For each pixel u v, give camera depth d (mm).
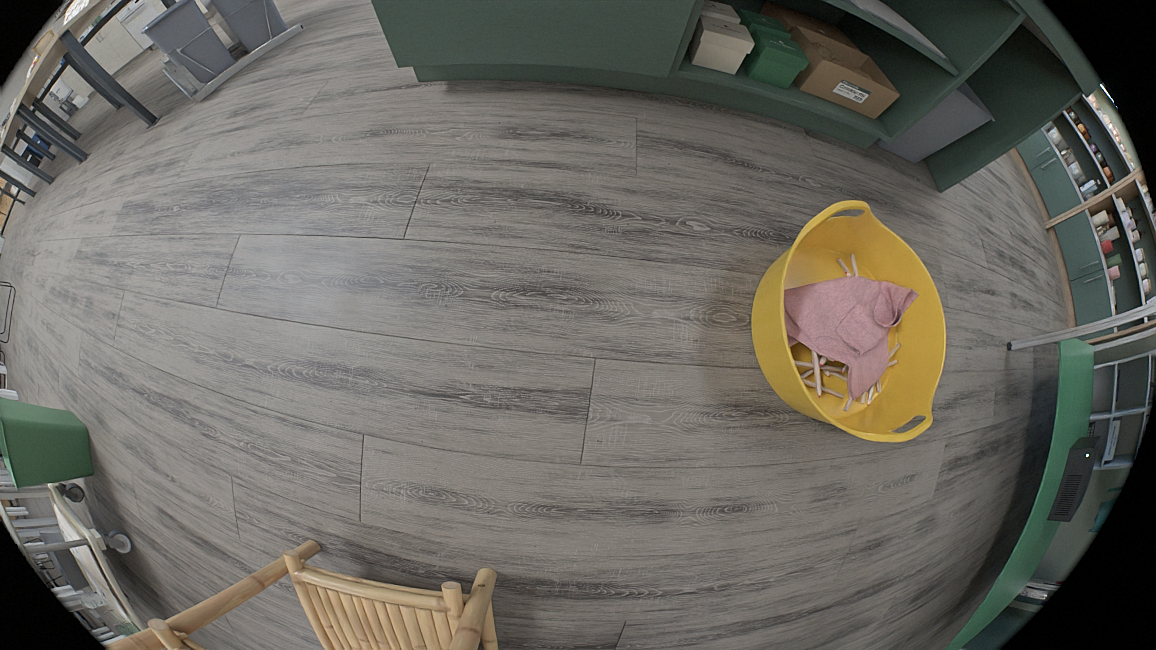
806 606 397
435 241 588
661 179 627
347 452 493
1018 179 805
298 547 400
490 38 511
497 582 439
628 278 575
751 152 656
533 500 483
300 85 717
